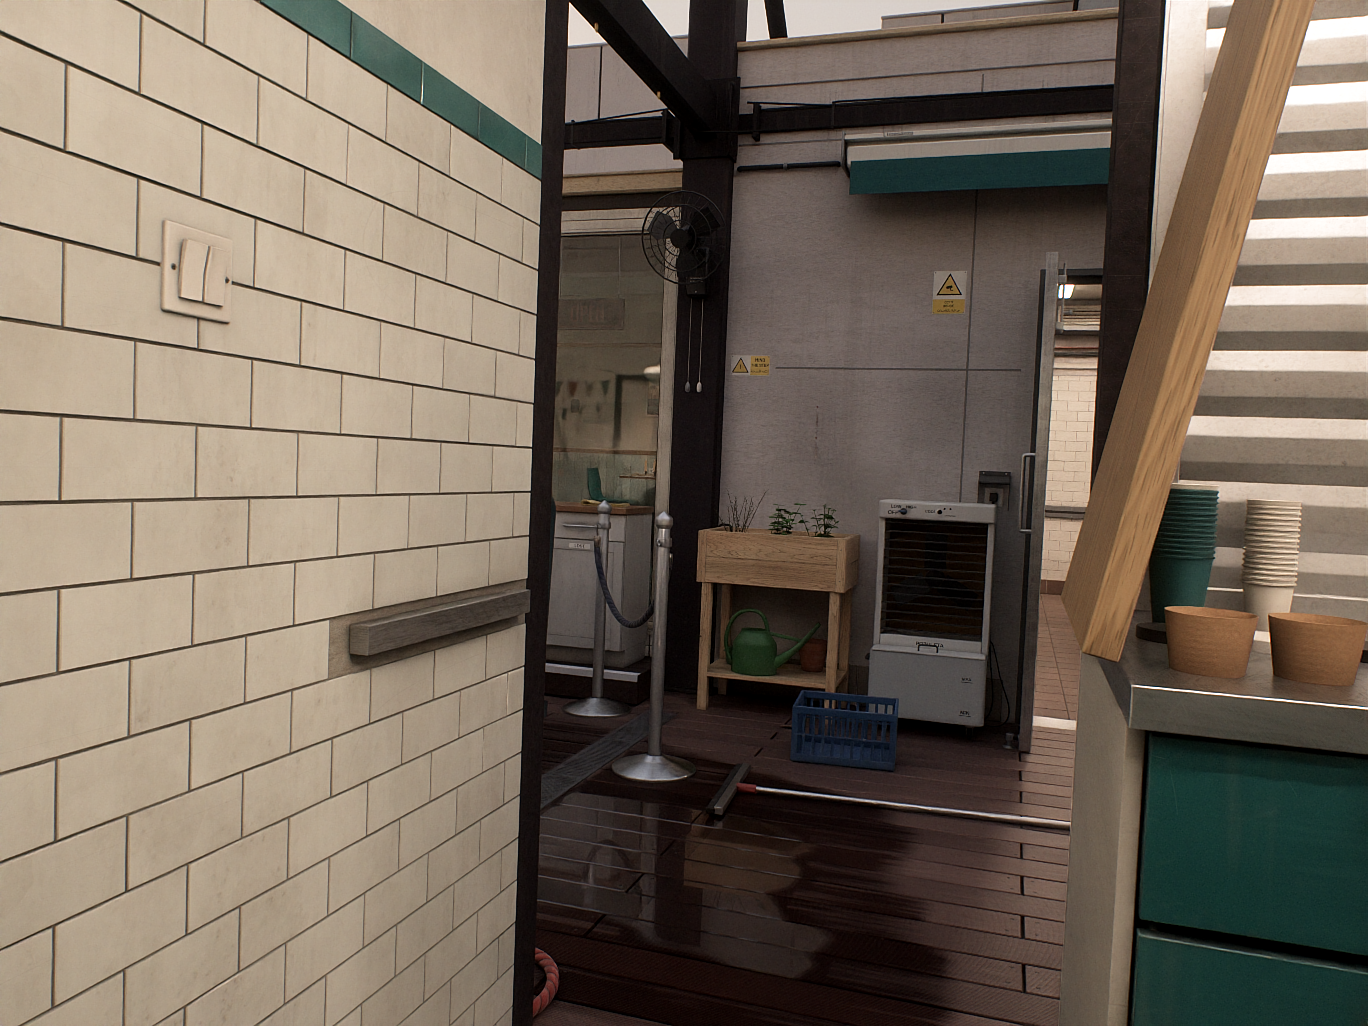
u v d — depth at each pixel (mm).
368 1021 1341
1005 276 4619
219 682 1054
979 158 4389
